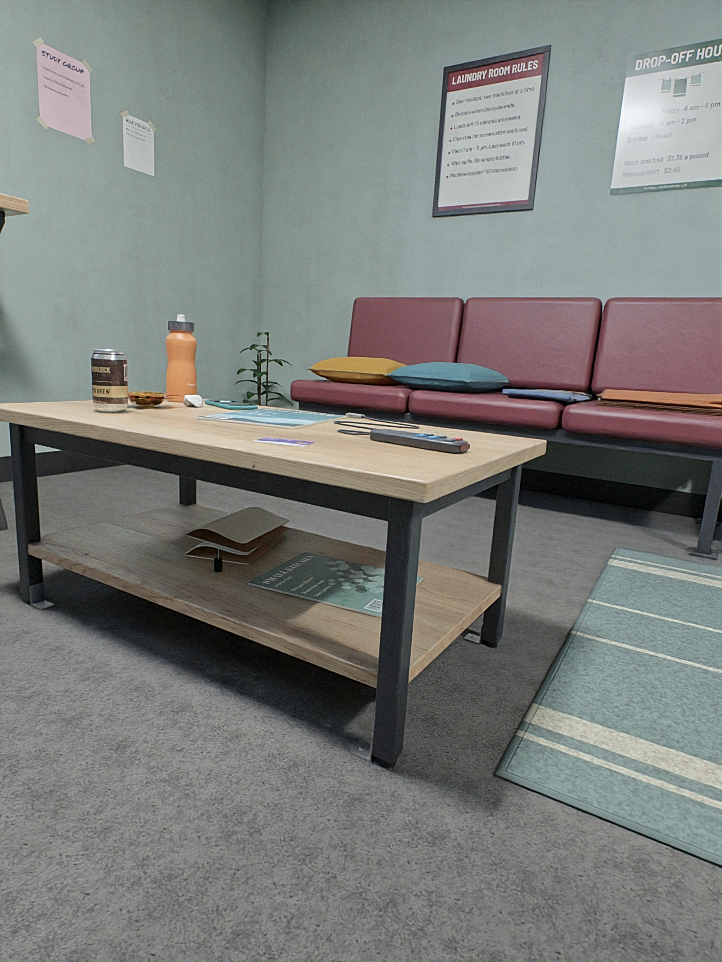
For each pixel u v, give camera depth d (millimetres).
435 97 2715
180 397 1468
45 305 2366
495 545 1168
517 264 2637
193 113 2820
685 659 1198
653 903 649
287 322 3345
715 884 678
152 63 2596
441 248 2809
